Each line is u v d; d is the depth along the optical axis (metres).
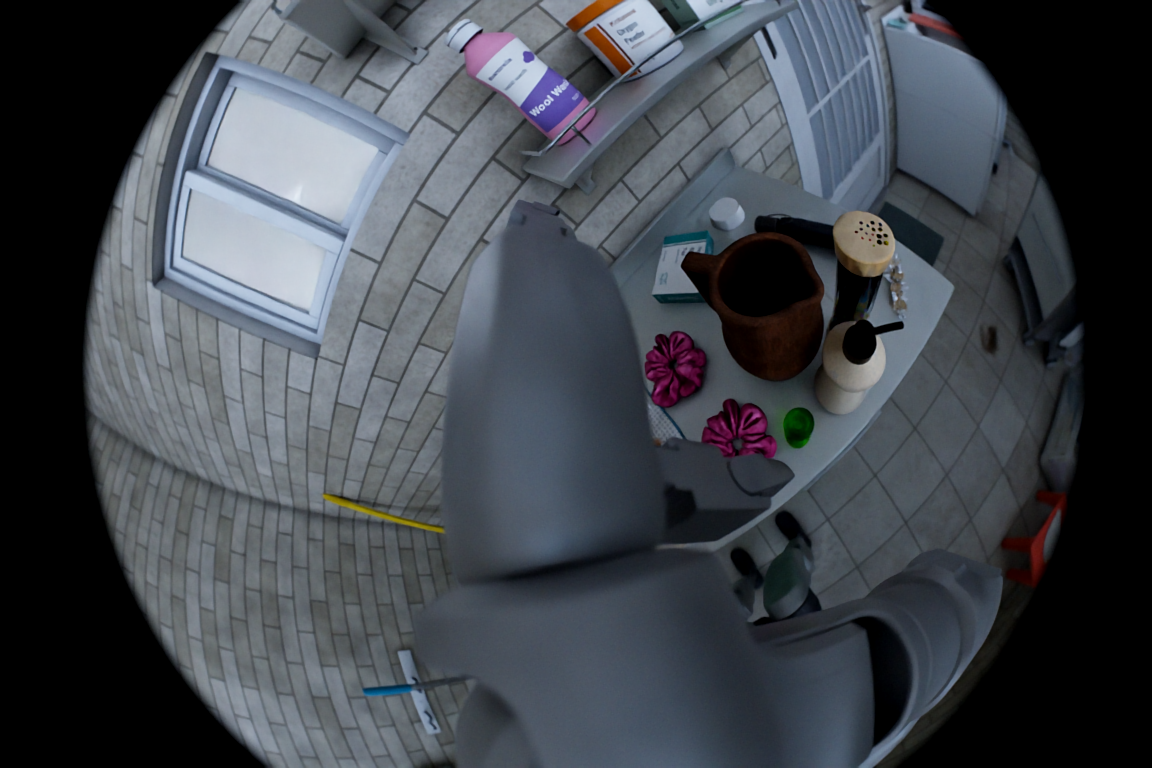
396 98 0.205
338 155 0.264
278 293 0.320
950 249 0.449
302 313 0.368
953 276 0.451
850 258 0.142
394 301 0.411
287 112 0.148
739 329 0.231
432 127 0.260
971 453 0.322
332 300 0.349
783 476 0.087
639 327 0.516
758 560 0.842
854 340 0.154
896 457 0.590
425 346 0.498
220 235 0.172
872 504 0.609
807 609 0.276
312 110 0.176
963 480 0.325
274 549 0.439
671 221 0.507
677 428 0.409
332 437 0.520
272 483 0.493
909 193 0.597
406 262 0.380
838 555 0.632
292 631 0.296
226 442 0.332
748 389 0.354
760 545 0.862
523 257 0.052
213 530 0.256
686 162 0.437
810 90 0.346
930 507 0.415
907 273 0.207
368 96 0.182
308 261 0.327
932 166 0.378
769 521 0.875
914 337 0.196
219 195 0.128
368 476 0.666
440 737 0.317
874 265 0.127
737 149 0.440
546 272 0.052
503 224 0.411
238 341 0.265
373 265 0.354
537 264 0.052
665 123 0.369
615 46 0.183
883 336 0.231
